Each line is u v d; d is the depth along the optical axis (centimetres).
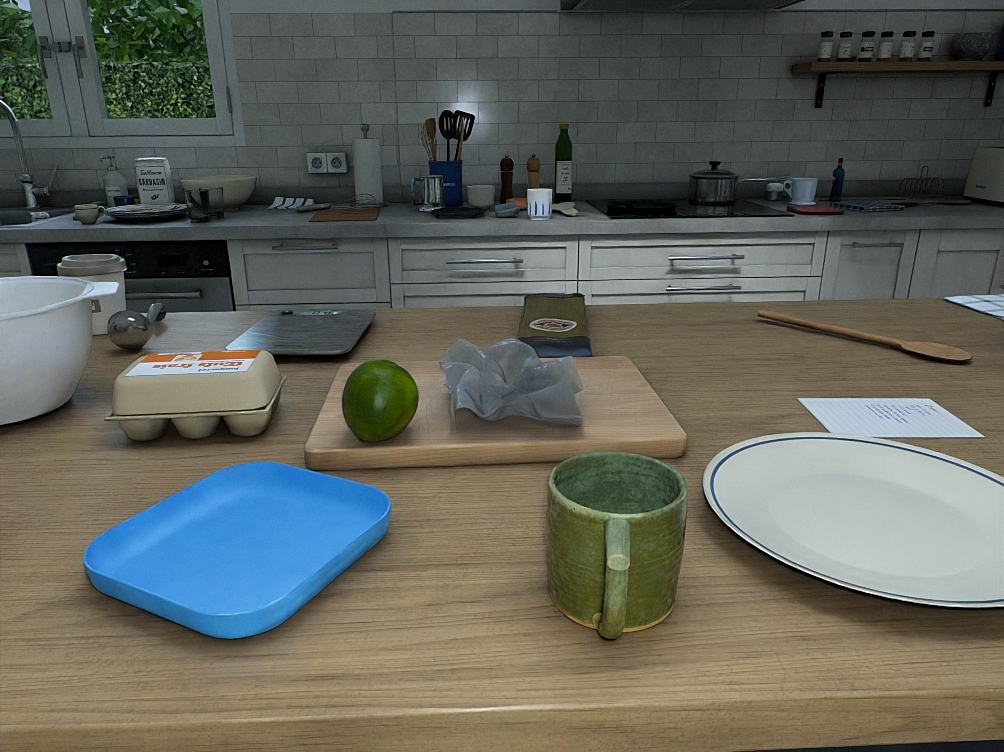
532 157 266.6
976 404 80.6
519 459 67.4
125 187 264.9
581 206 261.5
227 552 53.9
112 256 110.9
